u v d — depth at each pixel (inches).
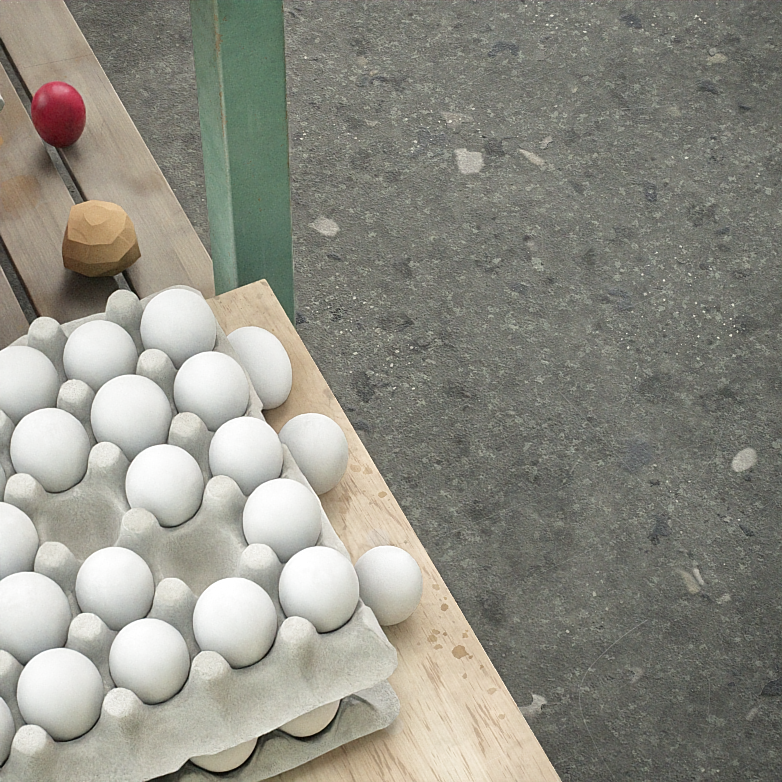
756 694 62.03
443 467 67.06
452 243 73.11
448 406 68.61
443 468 67.04
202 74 48.20
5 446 42.67
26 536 40.50
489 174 75.23
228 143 48.72
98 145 63.84
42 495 41.77
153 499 41.36
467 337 70.46
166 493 41.32
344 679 40.47
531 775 42.19
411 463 67.14
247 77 47.28
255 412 43.83
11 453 42.27
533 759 42.42
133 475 41.56
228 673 39.17
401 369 69.55
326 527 42.48
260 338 47.15
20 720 39.21
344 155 75.71
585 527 65.69
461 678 43.58
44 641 39.38
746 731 61.25
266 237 52.13
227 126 48.24
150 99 77.37
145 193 62.61
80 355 43.35
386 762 42.33
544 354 70.05
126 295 44.55
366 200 74.33
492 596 64.04
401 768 42.25
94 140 63.97
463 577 64.45
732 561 64.98
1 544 40.11
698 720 61.45
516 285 71.94
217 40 45.95
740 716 61.56
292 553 41.30
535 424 68.20
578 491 66.55
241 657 39.60
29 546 40.57
